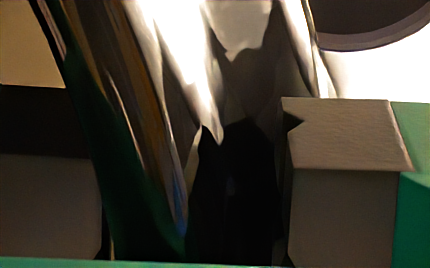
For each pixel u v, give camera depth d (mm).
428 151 100
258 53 115
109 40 86
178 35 96
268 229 113
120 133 86
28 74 171
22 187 97
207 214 91
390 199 98
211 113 100
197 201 90
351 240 99
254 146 111
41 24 87
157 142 87
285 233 102
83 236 98
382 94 454
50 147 98
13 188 97
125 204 87
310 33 137
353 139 102
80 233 98
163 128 87
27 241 98
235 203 103
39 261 63
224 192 98
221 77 106
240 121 109
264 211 112
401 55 447
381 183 97
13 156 96
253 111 112
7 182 97
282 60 121
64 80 88
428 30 442
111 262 64
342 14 358
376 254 99
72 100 88
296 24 129
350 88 456
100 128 86
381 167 98
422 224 95
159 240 87
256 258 110
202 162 93
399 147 101
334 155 99
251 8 116
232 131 106
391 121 106
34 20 169
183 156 89
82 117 87
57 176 97
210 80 103
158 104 87
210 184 94
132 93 86
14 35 170
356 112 107
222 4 111
